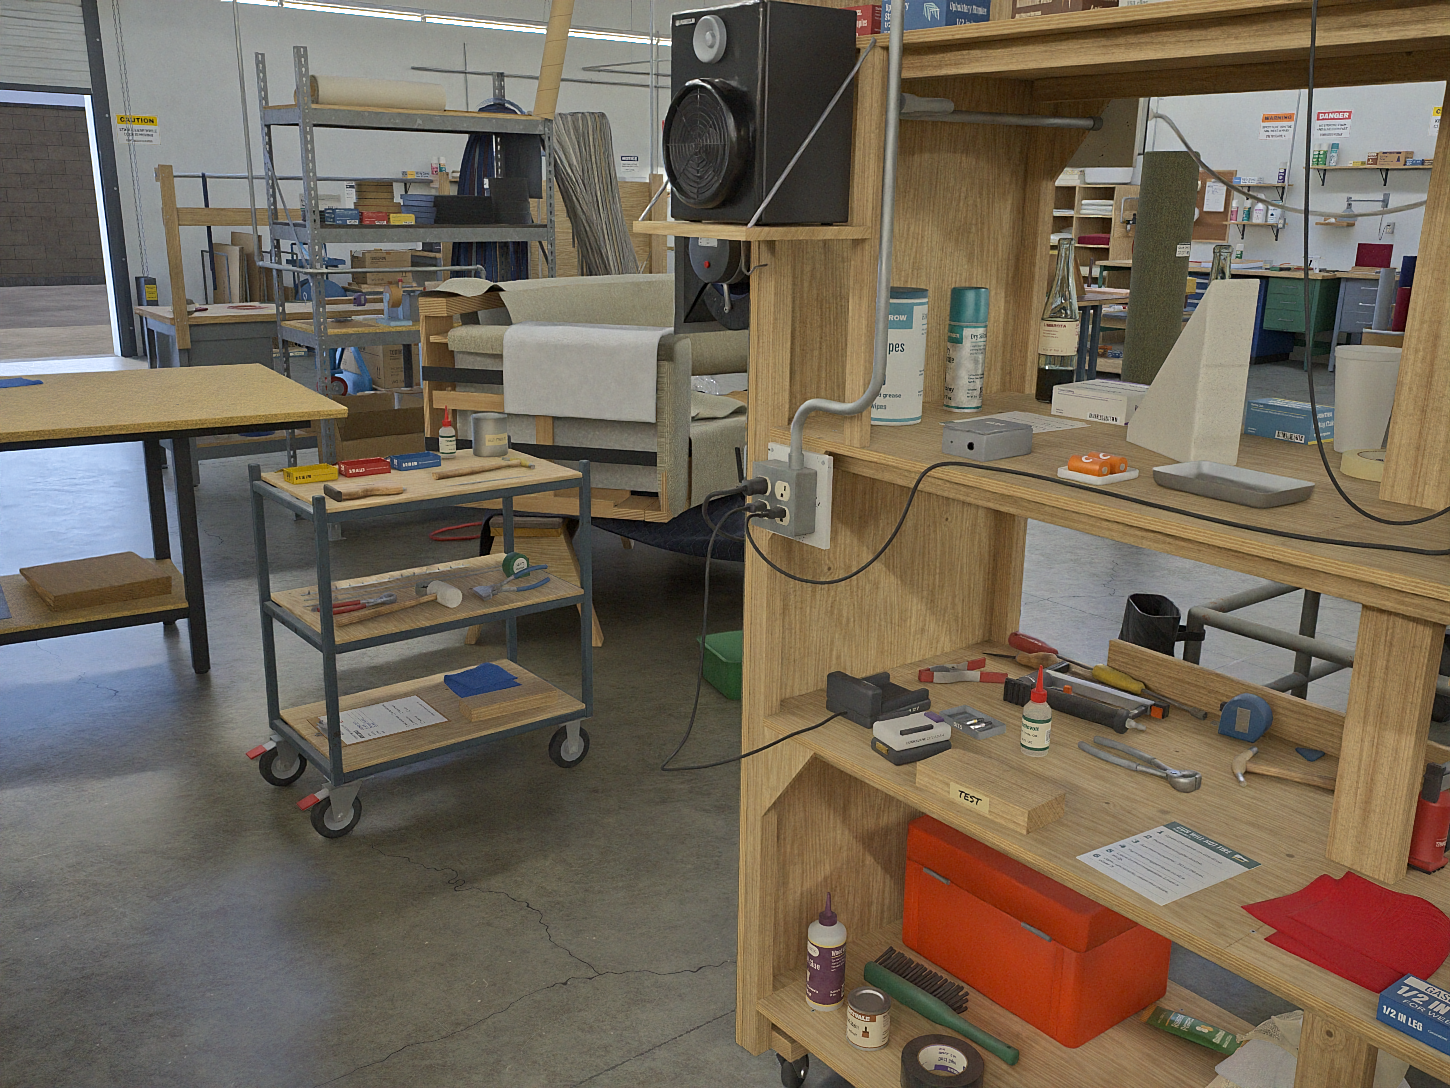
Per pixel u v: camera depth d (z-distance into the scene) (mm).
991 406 2303
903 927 2526
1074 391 2195
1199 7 1411
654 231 1861
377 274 12583
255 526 3466
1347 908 1640
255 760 3797
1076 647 4836
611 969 2821
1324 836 1842
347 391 9877
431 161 13137
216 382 4677
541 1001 2709
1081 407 2190
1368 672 1696
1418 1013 1405
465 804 3548
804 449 2025
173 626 4902
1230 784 1994
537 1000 2713
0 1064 2514
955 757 1976
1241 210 13263
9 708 4143
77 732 3973
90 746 3878
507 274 6880
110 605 4324
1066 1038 2240
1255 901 1670
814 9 1733
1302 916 1625
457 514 6589
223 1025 2627
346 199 12832
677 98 1800
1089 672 2440
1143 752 2065
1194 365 1808
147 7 11435
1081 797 1941
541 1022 2643
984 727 2164
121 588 4354
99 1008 2678
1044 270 2406
